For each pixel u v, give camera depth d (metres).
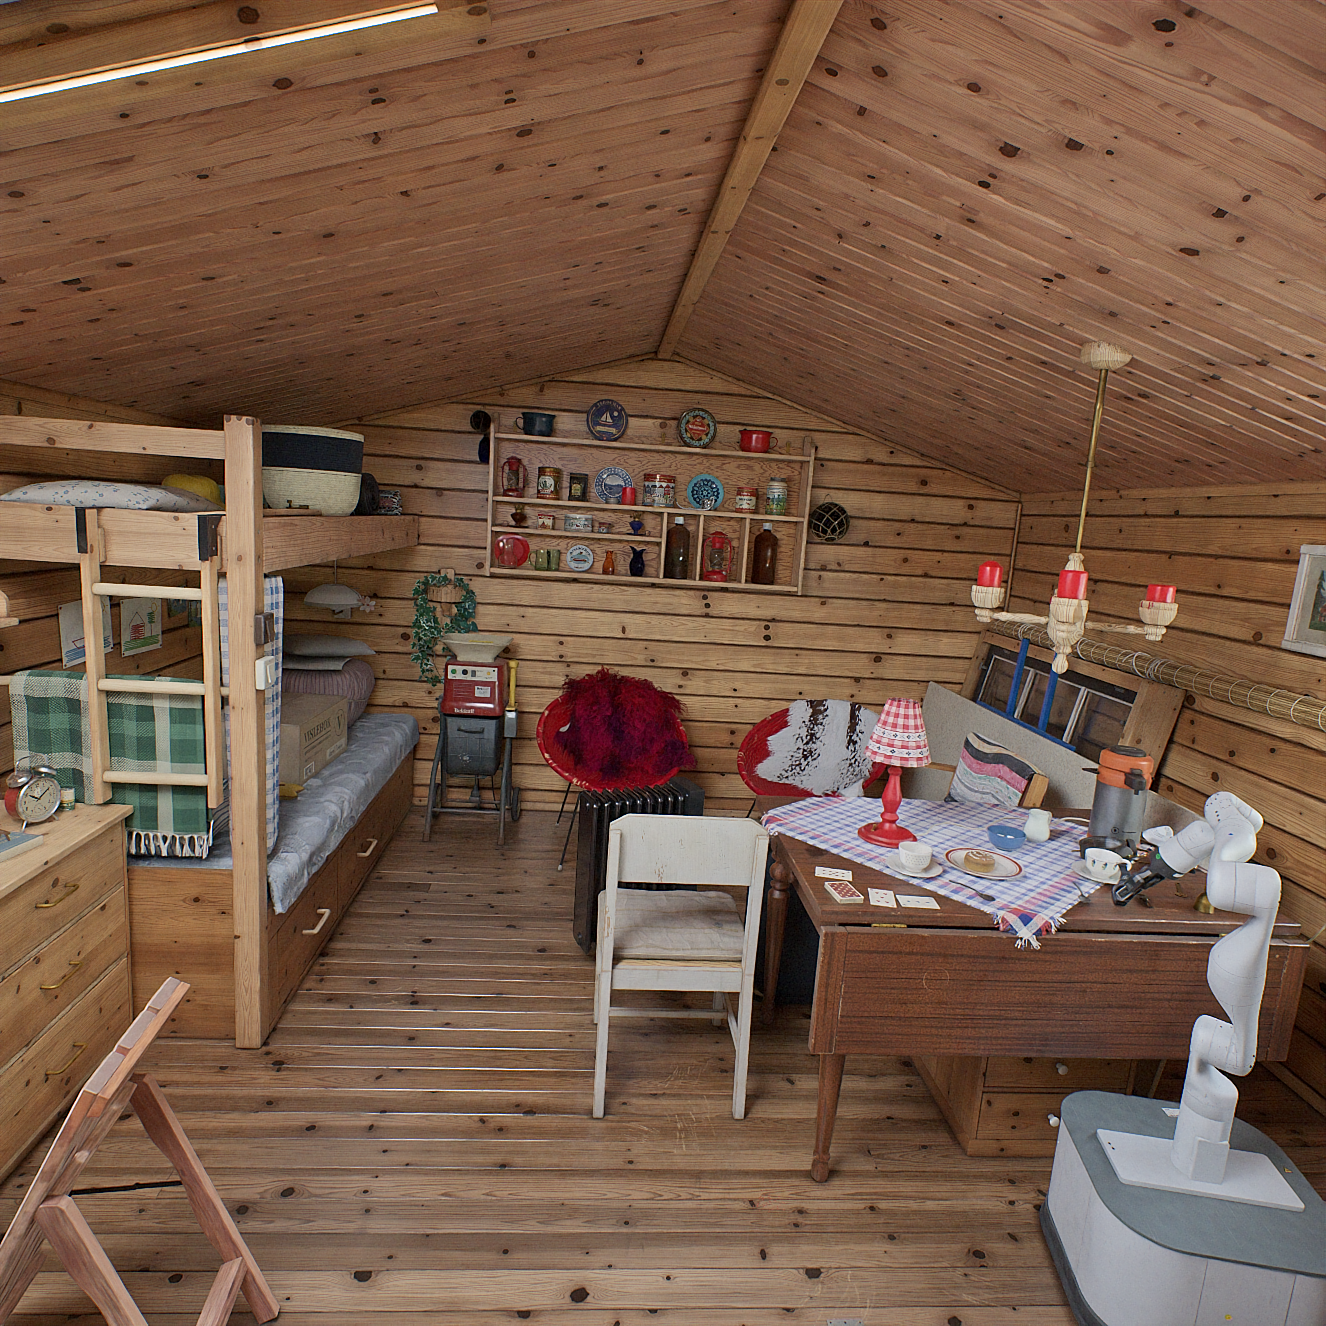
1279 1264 1.581
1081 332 2.196
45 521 2.185
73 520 2.190
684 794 3.016
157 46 1.104
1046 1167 2.204
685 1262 1.849
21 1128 1.939
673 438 4.274
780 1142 2.230
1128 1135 1.886
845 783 3.989
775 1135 2.252
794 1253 1.891
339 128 1.397
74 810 2.248
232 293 2.050
